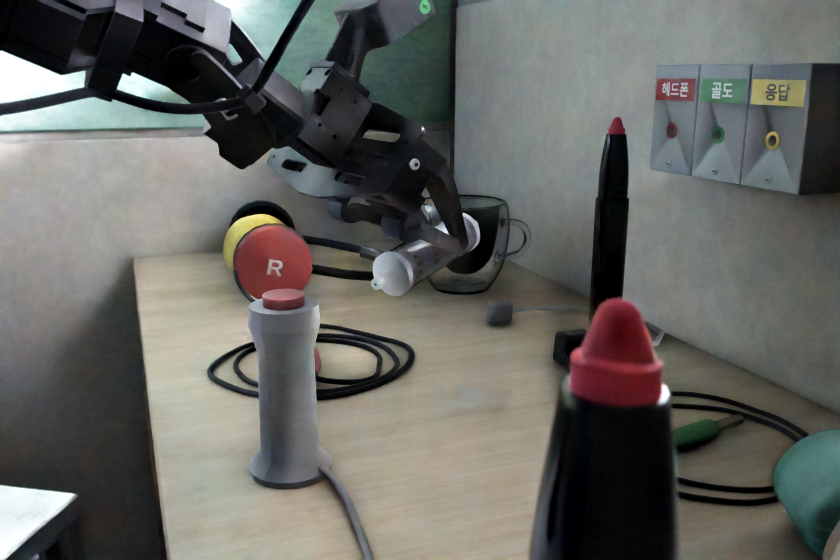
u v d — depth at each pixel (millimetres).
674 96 586
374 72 1013
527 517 389
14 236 909
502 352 623
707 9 596
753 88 513
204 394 540
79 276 945
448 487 418
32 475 980
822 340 523
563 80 797
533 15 841
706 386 555
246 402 527
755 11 552
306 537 372
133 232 955
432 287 815
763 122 508
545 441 471
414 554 359
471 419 501
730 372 581
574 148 789
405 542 368
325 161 461
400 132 434
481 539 371
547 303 758
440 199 493
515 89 893
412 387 553
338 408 518
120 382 991
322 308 741
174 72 399
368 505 400
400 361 603
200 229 982
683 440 454
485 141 978
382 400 531
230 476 429
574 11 767
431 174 436
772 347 565
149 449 1025
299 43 972
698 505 400
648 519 92
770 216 556
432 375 575
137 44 388
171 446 464
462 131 1040
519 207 909
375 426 491
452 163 1088
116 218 944
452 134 1078
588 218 776
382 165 459
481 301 764
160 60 395
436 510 396
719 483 422
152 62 396
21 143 890
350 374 577
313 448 426
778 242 551
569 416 94
